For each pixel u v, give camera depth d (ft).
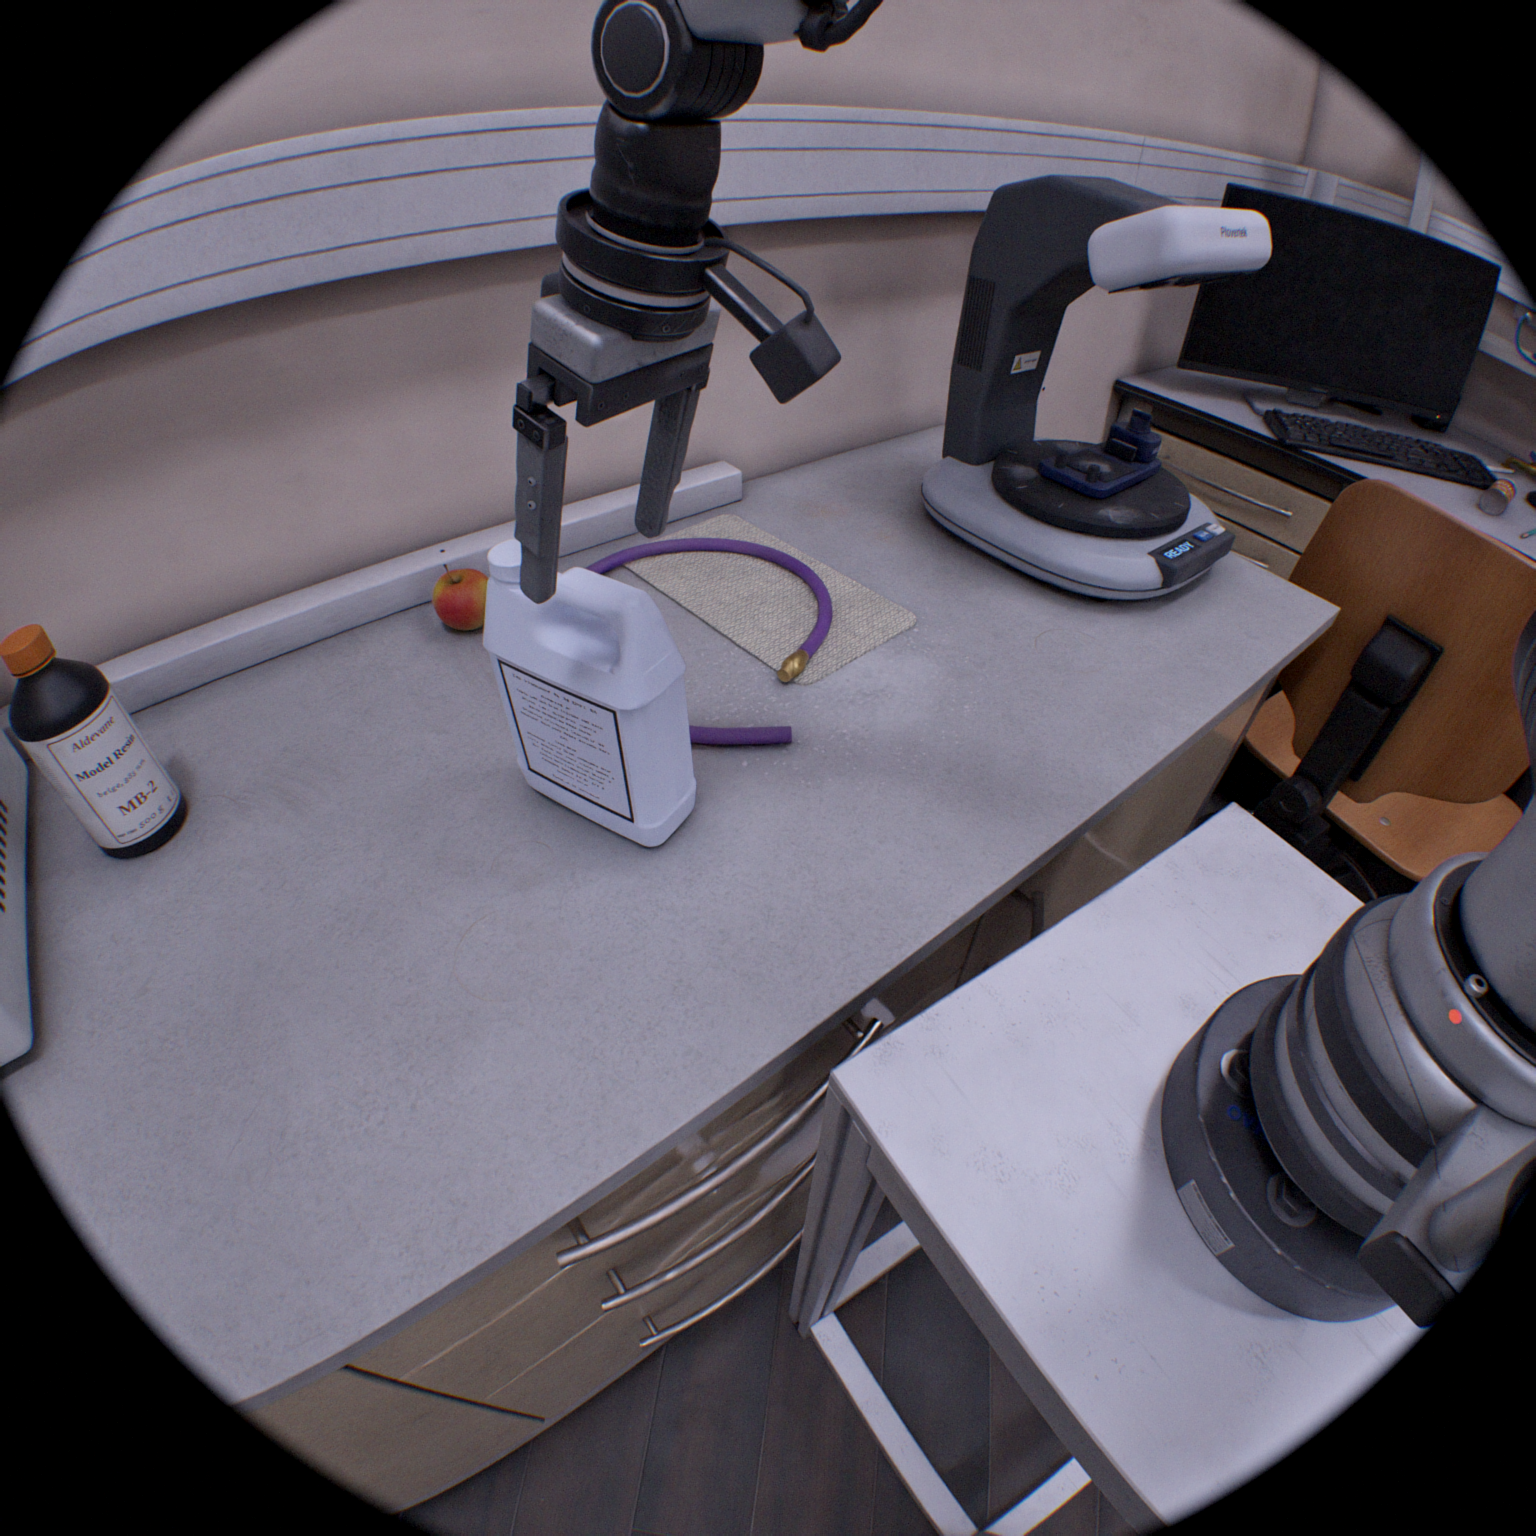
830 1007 1.516
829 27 0.662
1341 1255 0.957
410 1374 1.437
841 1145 1.507
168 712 2.111
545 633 1.518
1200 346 4.340
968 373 2.893
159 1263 1.070
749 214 2.451
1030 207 2.384
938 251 3.283
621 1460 2.764
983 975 1.475
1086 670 2.375
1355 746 2.877
